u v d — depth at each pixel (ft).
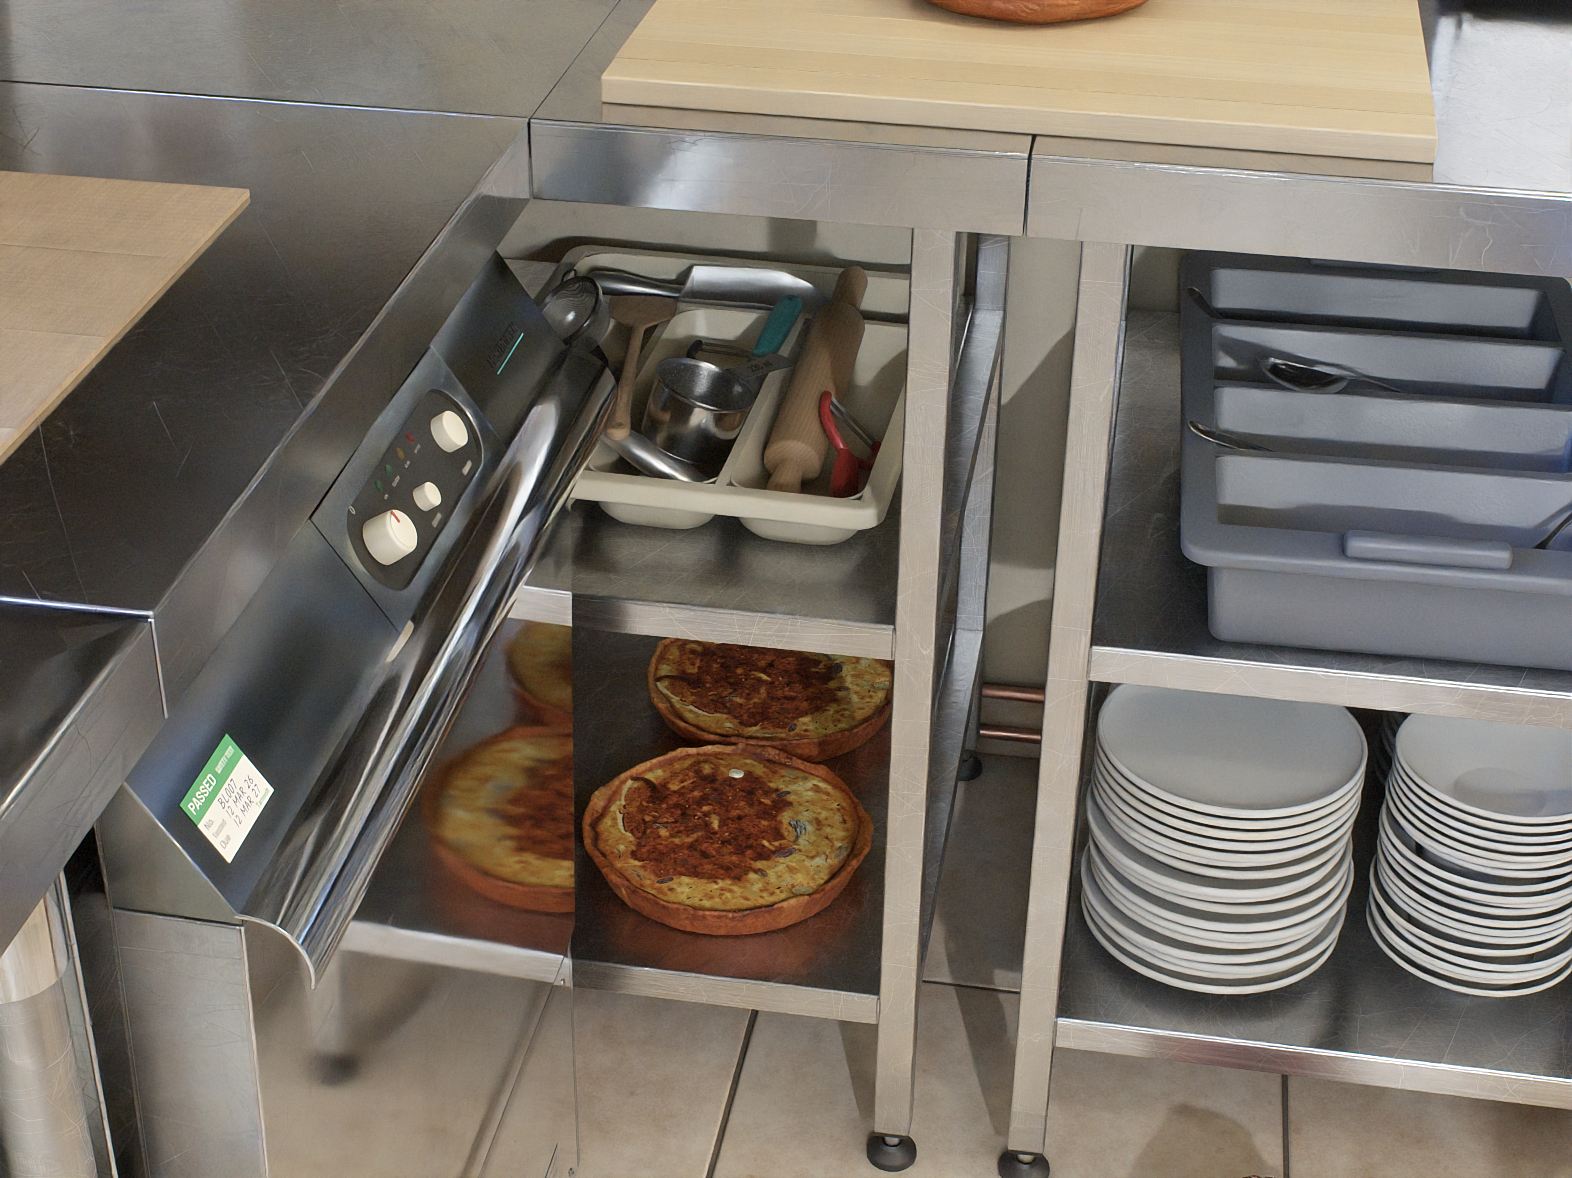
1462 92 5.229
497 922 5.033
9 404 3.818
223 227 4.491
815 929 6.442
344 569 4.017
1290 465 5.680
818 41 5.293
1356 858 6.741
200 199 4.573
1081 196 4.897
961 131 4.982
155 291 4.224
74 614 3.299
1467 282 6.590
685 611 5.713
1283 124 4.870
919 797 5.866
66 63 5.286
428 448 4.443
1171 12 5.504
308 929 3.465
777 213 5.029
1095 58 5.215
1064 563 5.467
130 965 3.511
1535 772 6.110
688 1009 7.046
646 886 6.438
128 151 4.826
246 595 3.658
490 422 4.652
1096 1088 6.777
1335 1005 6.201
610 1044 6.911
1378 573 5.261
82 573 3.394
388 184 4.688
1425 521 5.696
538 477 4.623
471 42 5.444
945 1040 6.943
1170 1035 6.114
